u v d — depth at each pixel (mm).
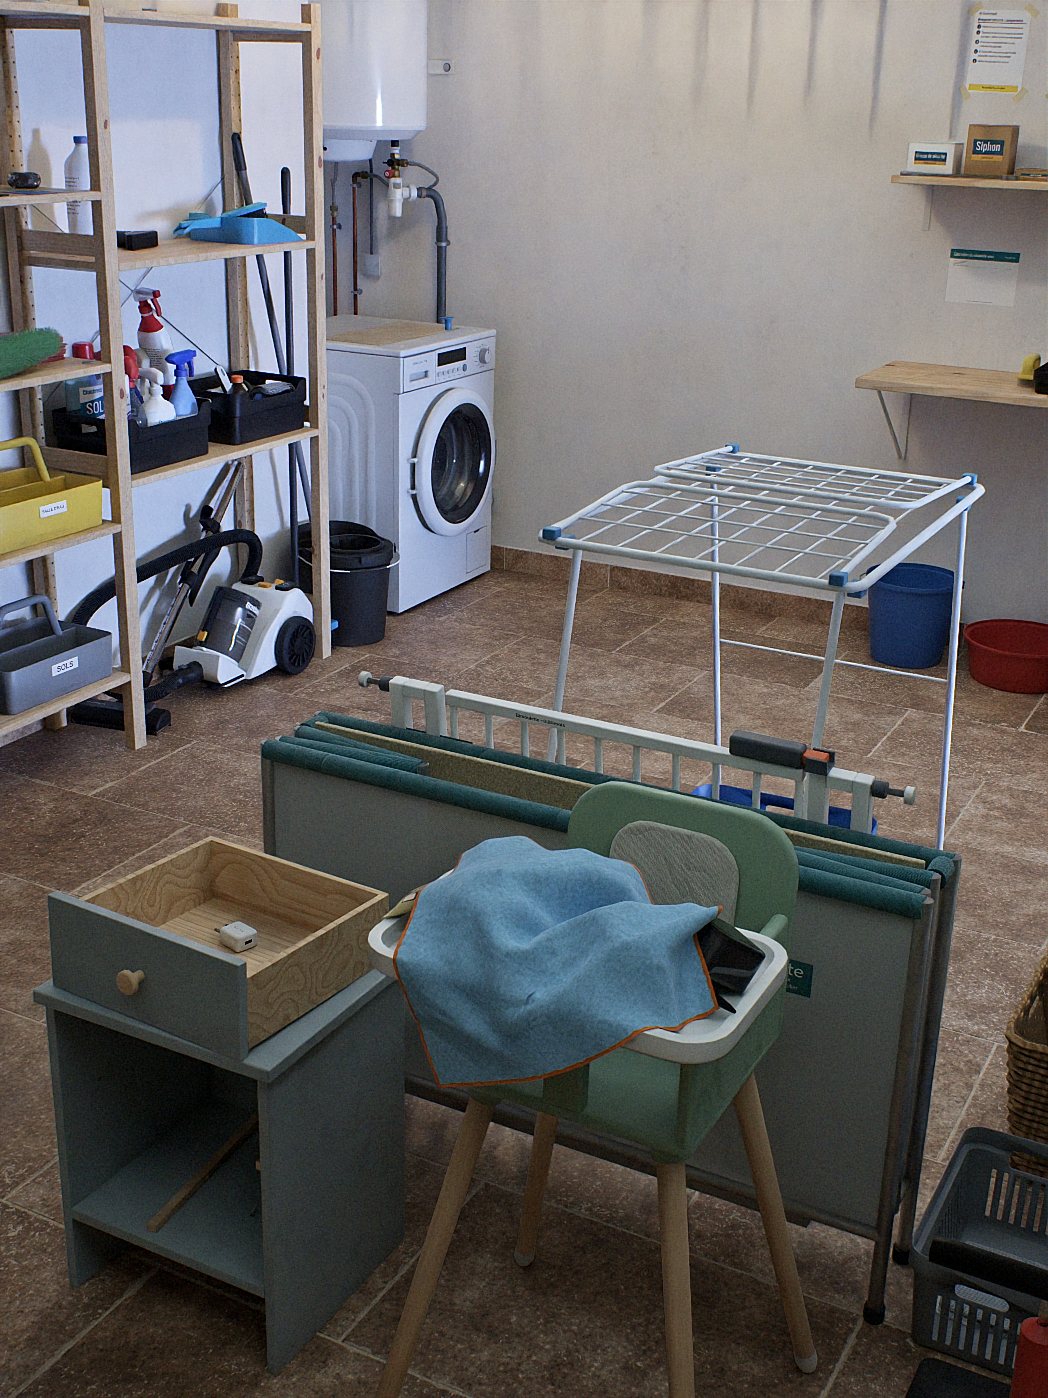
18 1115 2709
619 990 1650
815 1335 2279
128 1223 2254
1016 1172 2464
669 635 5183
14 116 3793
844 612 5290
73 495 3845
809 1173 2294
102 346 3843
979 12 4583
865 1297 2354
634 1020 1631
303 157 4857
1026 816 3948
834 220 4942
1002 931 3400
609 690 4695
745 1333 2279
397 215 5416
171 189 4376
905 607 4856
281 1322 2164
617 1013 1639
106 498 4376
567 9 5132
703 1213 2520
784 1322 2302
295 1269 2171
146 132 4252
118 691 4175
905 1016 2137
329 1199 2218
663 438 5415
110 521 3998
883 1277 2279
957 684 4823
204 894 2383
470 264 5554
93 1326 2261
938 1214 2337
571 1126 2466
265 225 4315
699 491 2859
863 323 4994
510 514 5774
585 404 5510
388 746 2526
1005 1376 2216
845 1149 2251
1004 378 4710
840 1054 2248
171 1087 2439
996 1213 2493
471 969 1704
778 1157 2357
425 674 4780
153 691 4324
